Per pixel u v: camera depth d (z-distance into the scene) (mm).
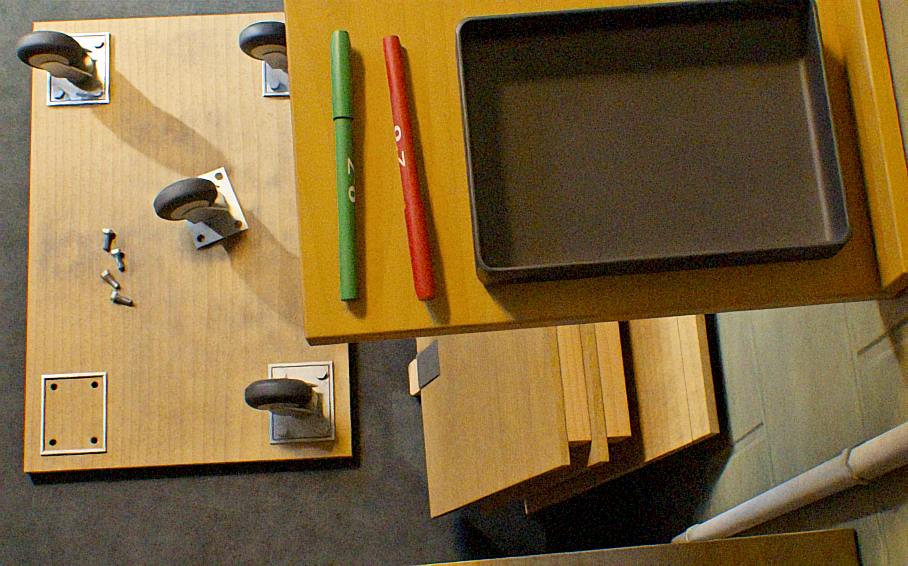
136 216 1888
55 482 1825
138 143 1913
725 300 764
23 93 1952
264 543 1811
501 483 1514
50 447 1812
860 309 841
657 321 1334
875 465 767
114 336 1848
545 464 1390
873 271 769
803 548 881
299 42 796
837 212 757
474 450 1599
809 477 896
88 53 1939
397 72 782
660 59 793
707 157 780
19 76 1958
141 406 1827
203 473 1831
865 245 772
